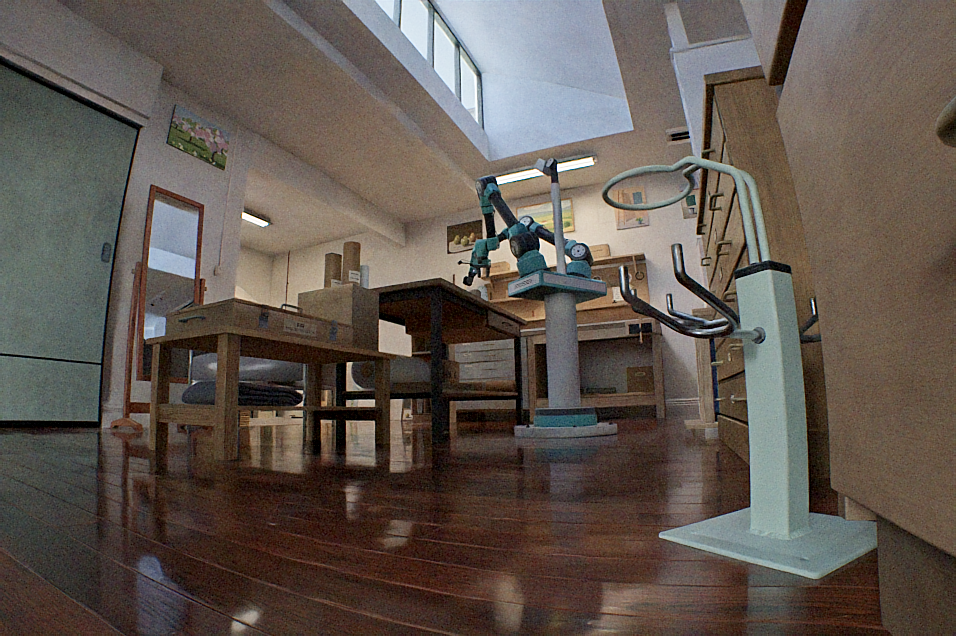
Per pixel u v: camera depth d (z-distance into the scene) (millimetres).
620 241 4878
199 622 281
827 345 258
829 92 196
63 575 328
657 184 4766
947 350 129
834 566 319
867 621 236
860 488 205
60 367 2302
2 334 2025
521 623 303
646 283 4681
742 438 1016
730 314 391
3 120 2052
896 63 137
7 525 448
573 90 4276
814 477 697
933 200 128
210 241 3416
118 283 2705
